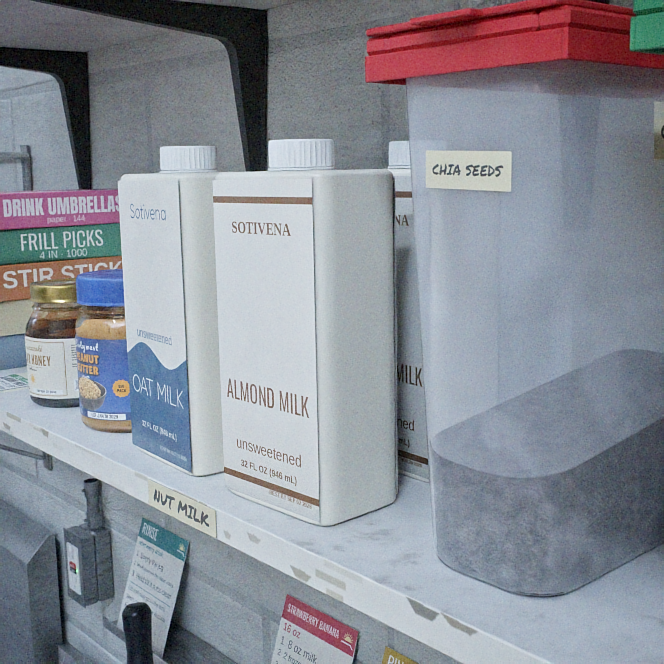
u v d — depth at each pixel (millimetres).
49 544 1451
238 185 506
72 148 1235
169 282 573
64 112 1228
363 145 839
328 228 471
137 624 1087
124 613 1093
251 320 513
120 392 675
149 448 623
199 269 562
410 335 556
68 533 1328
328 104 868
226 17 902
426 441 556
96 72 1201
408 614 416
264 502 527
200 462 580
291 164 496
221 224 522
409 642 874
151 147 1121
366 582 436
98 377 677
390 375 514
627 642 372
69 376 755
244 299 516
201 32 892
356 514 507
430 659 855
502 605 405
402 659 880
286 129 919
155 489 579
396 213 553
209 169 590
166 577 1180
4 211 896
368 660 924
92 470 647
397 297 561
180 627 1199
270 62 925
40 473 1501
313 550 468
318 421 487
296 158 495
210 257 565
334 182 469
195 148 581
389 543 475
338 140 864
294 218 477
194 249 558
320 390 483
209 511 533
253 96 935
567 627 385
